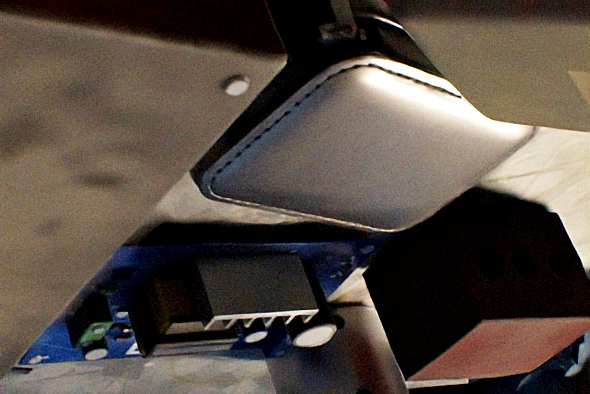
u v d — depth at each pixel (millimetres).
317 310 439
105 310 428
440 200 404
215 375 550
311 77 322
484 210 484
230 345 440
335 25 322
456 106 355
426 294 468
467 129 367
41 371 486
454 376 492
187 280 432
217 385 561
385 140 356
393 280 483
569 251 502
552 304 474
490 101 280
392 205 394
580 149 471
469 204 481
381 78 329
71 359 467
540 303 470
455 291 456
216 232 432
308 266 461
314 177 361
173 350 427
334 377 508
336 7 323
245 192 357
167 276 428
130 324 456
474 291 451
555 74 251
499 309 453
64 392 512
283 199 368
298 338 450
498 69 258
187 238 429
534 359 507
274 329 496
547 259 500
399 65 329
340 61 319
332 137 345
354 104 334
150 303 427
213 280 423
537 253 488
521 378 590
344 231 465
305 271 458
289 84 326
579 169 486
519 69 254
